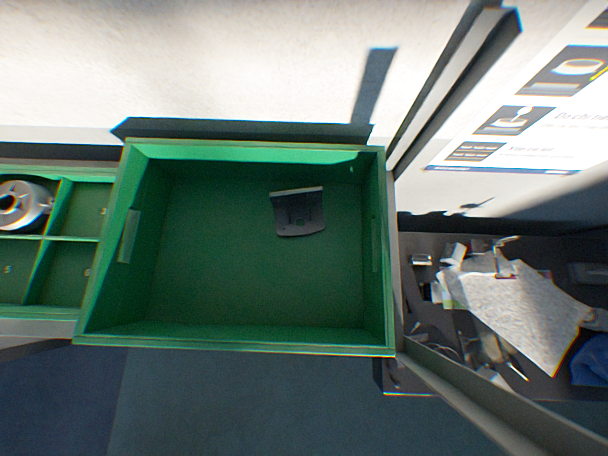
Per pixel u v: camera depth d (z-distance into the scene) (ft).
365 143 1.821
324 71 1.222
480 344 3.026
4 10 0.990
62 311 1.600
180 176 1.978
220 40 1.084
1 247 1.843
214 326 1.577
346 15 0.965
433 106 1.323
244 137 1.803
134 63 1.215
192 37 1.075
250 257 1.825
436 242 3.363
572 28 0.976
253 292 1.759
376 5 0.926
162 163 1.768
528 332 3.050
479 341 3.035
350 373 5.261
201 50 1.134
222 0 0.929
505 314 3.105
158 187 1.806
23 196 1.801
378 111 1.485
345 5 0.930
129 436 4.953
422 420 5.036
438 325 3.083
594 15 0.927
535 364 2.968
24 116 1.653
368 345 1.229
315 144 1.530
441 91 1.221
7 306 1.609
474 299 3.150
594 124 1.519
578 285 3.215
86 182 1.984
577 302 3.119
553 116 1.465
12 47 1.152
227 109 1.517
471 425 5.014
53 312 1.599
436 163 2.064
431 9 0.933
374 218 1.606
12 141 1.971
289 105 1.463
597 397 2.877
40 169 1.870
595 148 1.767
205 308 1.730
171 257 1.824
